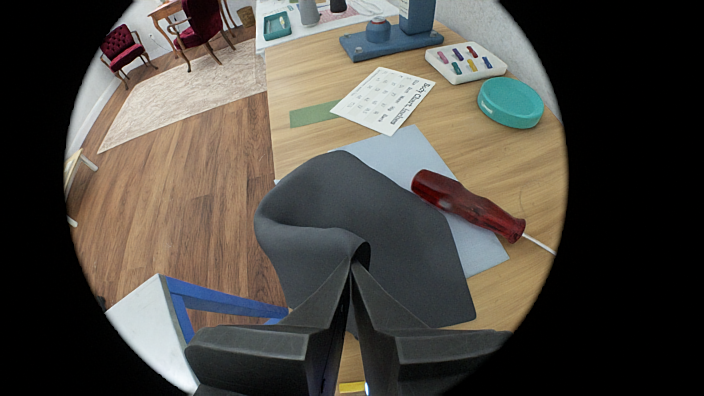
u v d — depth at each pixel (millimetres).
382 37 419
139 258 1235
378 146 293
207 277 1099
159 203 1464
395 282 196
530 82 321
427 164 263
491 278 180
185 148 1758
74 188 1838
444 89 336
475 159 254
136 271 1186
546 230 189
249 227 1225
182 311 281
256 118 1796
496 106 266
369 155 287
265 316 613
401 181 256
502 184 229
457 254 193
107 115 2594
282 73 455
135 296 271
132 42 2892
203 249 1198
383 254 209
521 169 233
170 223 1345
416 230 206
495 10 331
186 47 2354
